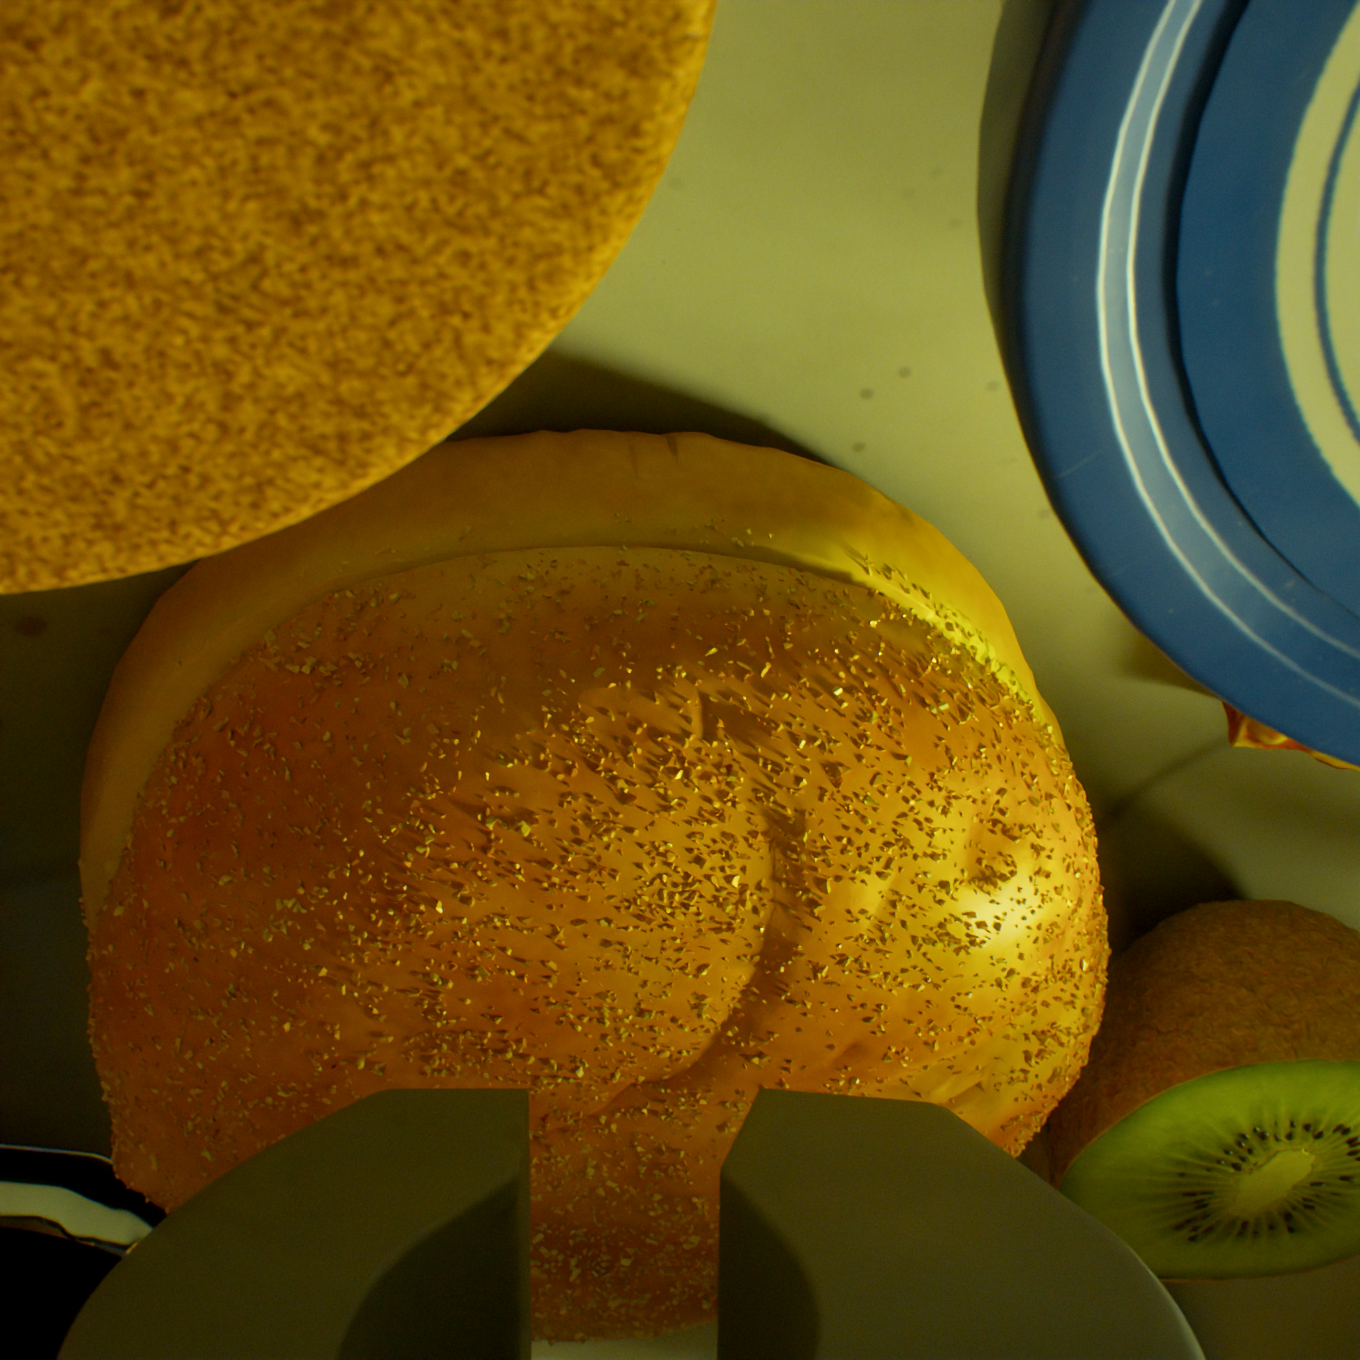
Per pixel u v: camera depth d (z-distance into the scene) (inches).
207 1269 7.02
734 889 10.62
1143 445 6.09
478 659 10.29
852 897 10.72
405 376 5.24
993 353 11.42
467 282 5.11
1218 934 13.11
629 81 4.86
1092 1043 13.22
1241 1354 16.81
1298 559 6.39
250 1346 6.61
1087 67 5.38
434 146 4.91
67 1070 13.94
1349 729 6.71
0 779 12.52
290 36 4.73
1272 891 13.91
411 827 10.35
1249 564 6.41
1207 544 6.33
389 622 10.51
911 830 10.71
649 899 10.55
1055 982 11.56
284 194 4.94
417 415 5.31
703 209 10.80
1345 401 6.08
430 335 5.18
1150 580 6.32
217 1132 11.36
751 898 10.68
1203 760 13.21
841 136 10.64
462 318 5.17
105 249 4.99
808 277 11.07
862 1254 7.18
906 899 10.81
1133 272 5.81
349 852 10.41
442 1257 7.41
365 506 11.03
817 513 11.15
